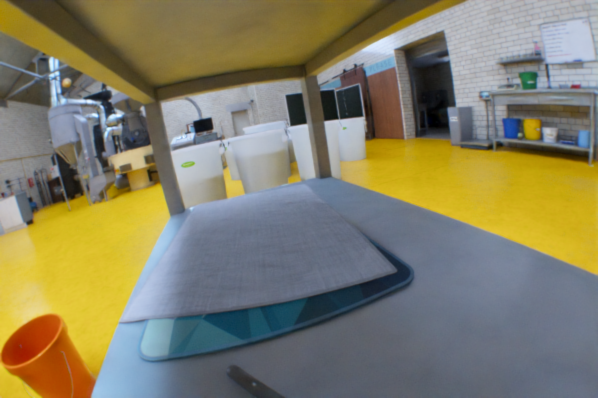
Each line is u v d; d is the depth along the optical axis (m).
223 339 0.178
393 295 0.199
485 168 2.120
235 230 0.411
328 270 0.254
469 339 0.128
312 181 0.682
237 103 11.435
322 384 0.129
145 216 2.579
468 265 0.206
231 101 11.327
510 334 0.115
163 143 0.543
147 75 0.402
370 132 6.814
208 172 1.935
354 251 0.281
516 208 1.169
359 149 3.649
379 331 0.163
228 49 0.391
